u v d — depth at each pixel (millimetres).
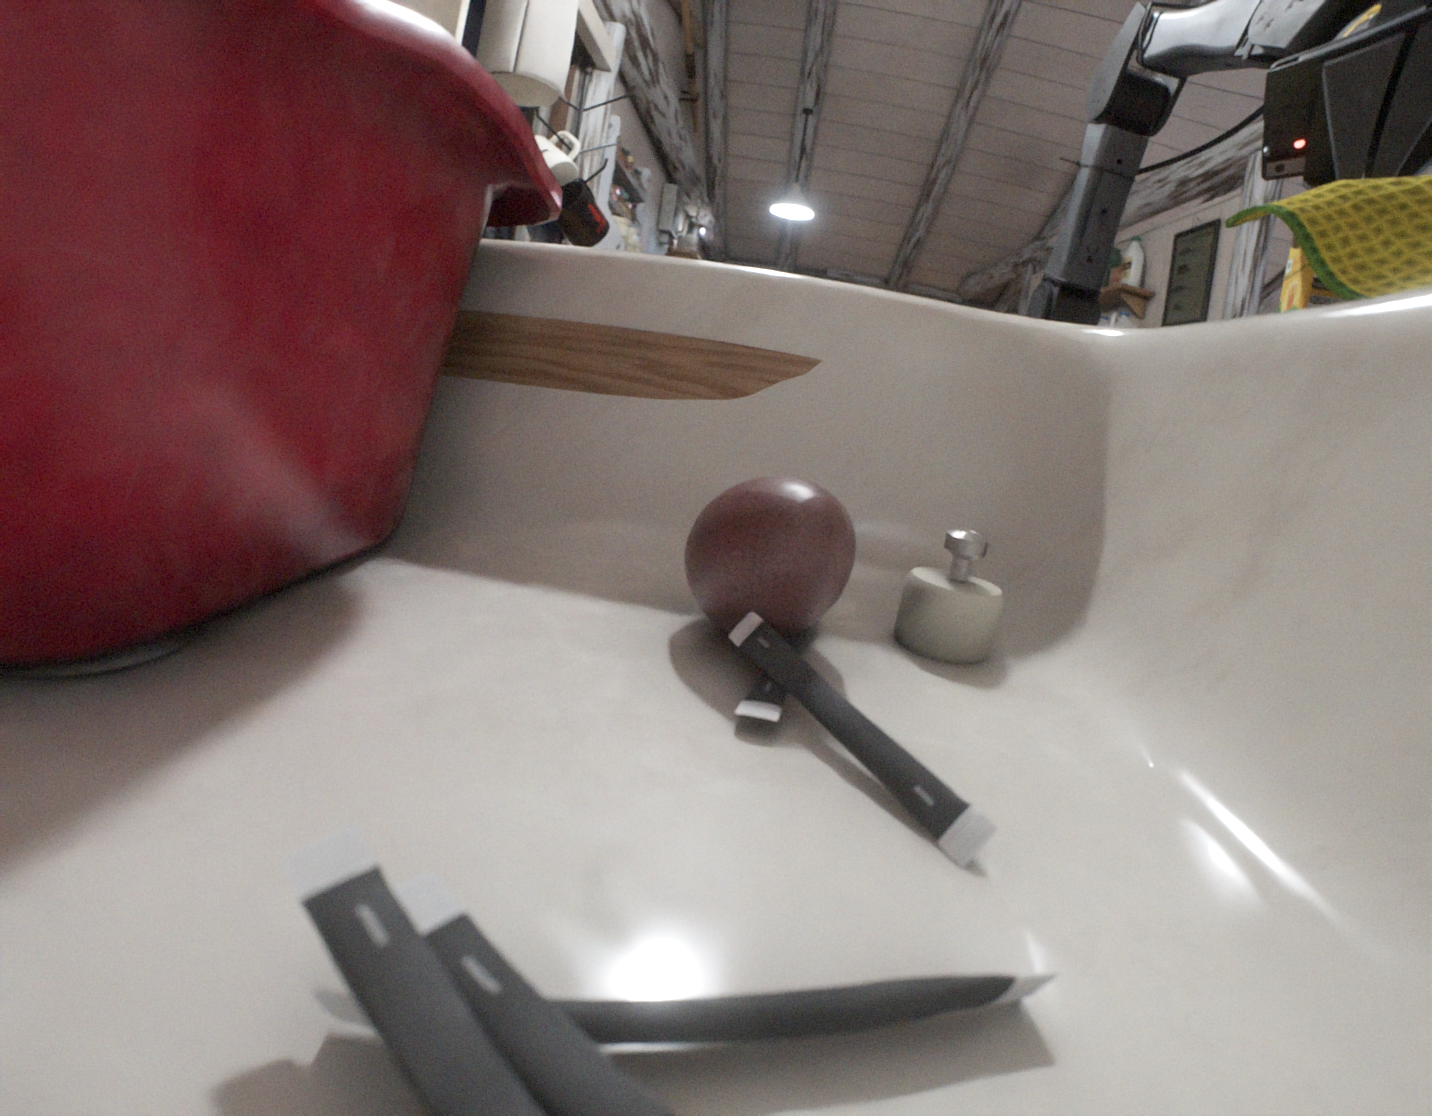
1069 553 287
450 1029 65
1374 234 231
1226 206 1887
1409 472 124
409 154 198
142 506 145
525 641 224
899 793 154
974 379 322
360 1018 77
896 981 90
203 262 136
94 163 106
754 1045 88
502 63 883
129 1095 64
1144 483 244
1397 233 228
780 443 346
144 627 157
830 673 234
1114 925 117
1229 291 1837
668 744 173
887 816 152
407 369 253
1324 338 153
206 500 166
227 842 108
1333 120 285
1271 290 4137
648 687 204
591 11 1456
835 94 3776
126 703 142
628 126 2377
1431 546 117
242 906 95
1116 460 266
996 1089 81
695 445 351
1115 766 180
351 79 156
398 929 74
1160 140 3386
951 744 191
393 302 226
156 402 139
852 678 232
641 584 299
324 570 257
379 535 278
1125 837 146
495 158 244
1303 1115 78
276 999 80
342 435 224
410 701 173
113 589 145
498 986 74
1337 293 228
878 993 87
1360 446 138
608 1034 79
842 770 171
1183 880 129
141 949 81
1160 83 572
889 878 130
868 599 319
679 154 2919
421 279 238
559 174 1076
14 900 84
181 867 99
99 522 136
